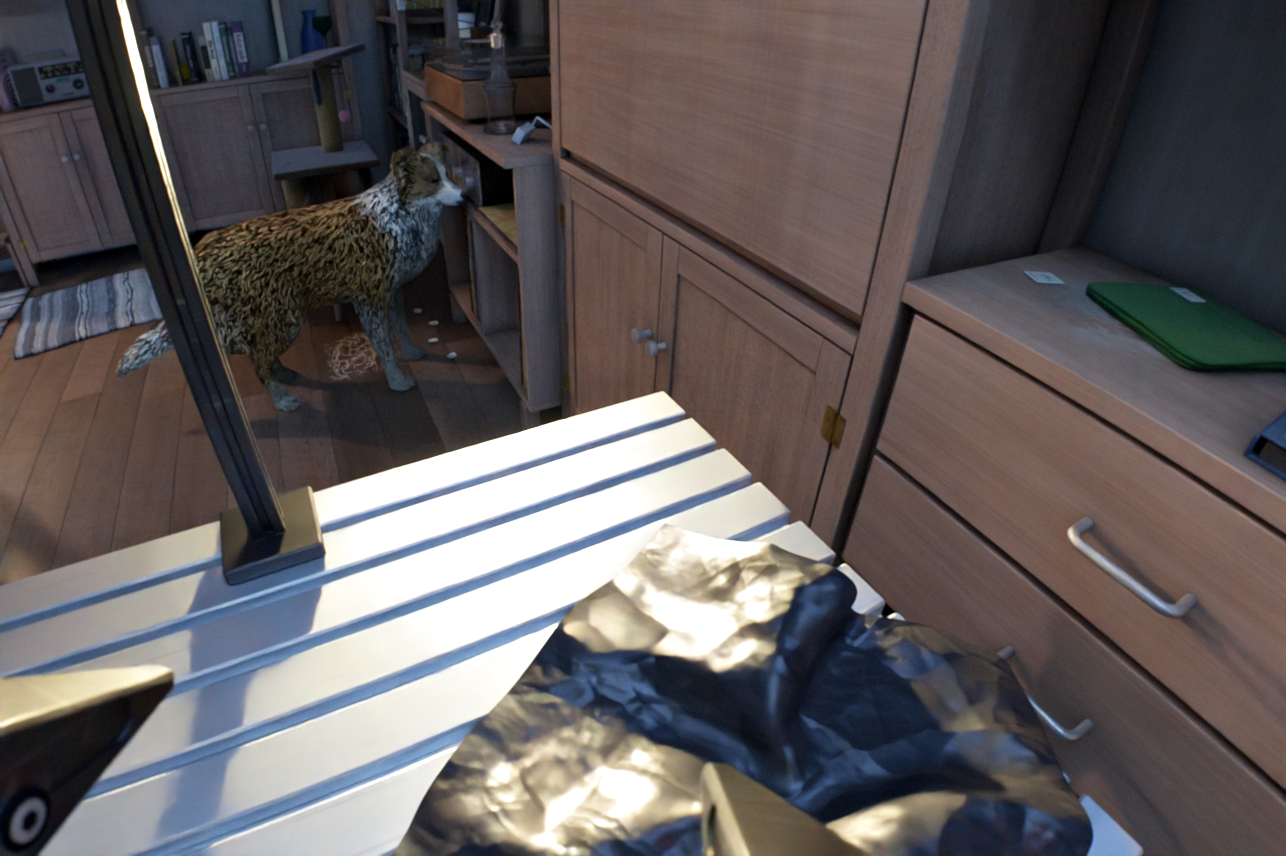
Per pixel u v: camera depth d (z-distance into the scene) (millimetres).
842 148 604
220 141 2511
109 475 1471
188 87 2344
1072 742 515
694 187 850
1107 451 442
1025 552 527
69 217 2360
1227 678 385
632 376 1191
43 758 66
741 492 444
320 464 1542
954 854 221
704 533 411
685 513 426
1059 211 691
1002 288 576
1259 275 550
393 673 322
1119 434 432
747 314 816
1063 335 502
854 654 335
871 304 622
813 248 679
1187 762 419
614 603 356
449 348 2019
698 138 813
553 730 296
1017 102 584
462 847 240
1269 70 493
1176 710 423
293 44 2702
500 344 1803
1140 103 609
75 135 2224
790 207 694
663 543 394
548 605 362
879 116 554
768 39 651
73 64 2165
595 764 282
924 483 617
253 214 2722
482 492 437
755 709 290
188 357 304
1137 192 640
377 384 1841
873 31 532
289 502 404
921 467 616
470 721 302
